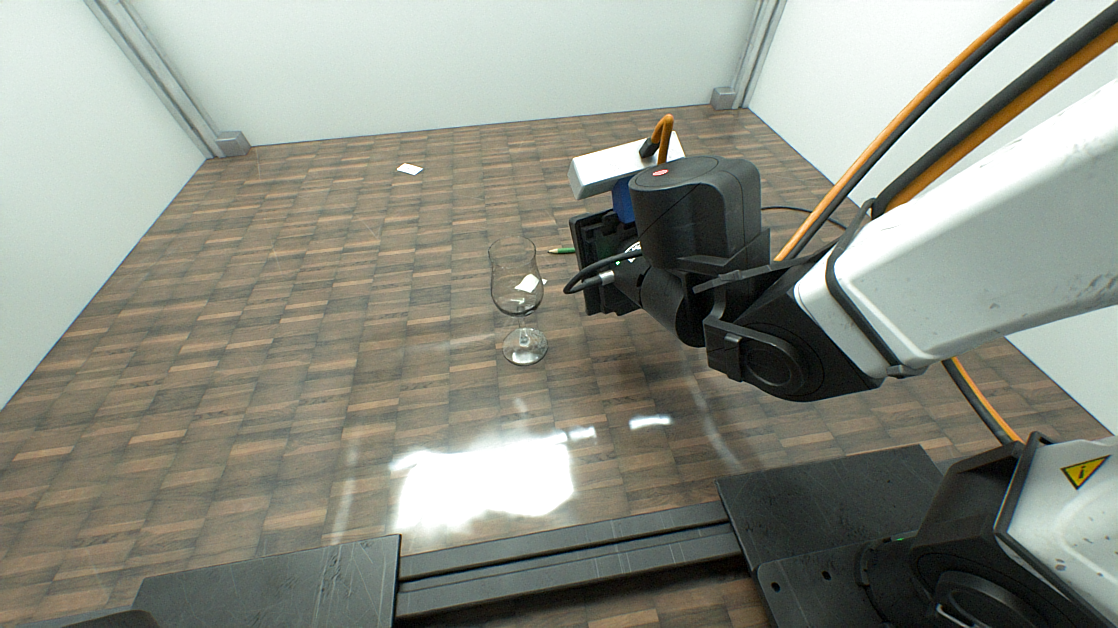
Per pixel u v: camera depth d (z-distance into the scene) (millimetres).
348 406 431
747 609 309
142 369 469
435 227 632
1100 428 395
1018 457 191
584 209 653
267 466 391
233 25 667
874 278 152
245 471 388
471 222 638
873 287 154
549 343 479
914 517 307
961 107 481
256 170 760
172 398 443
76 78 565
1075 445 168
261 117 784
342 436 409
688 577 324
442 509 362
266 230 637
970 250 128
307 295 541
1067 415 405
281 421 422
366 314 516
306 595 284
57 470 393
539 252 587
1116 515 137
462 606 285
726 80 868
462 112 835
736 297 227
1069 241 111
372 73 754
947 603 194
